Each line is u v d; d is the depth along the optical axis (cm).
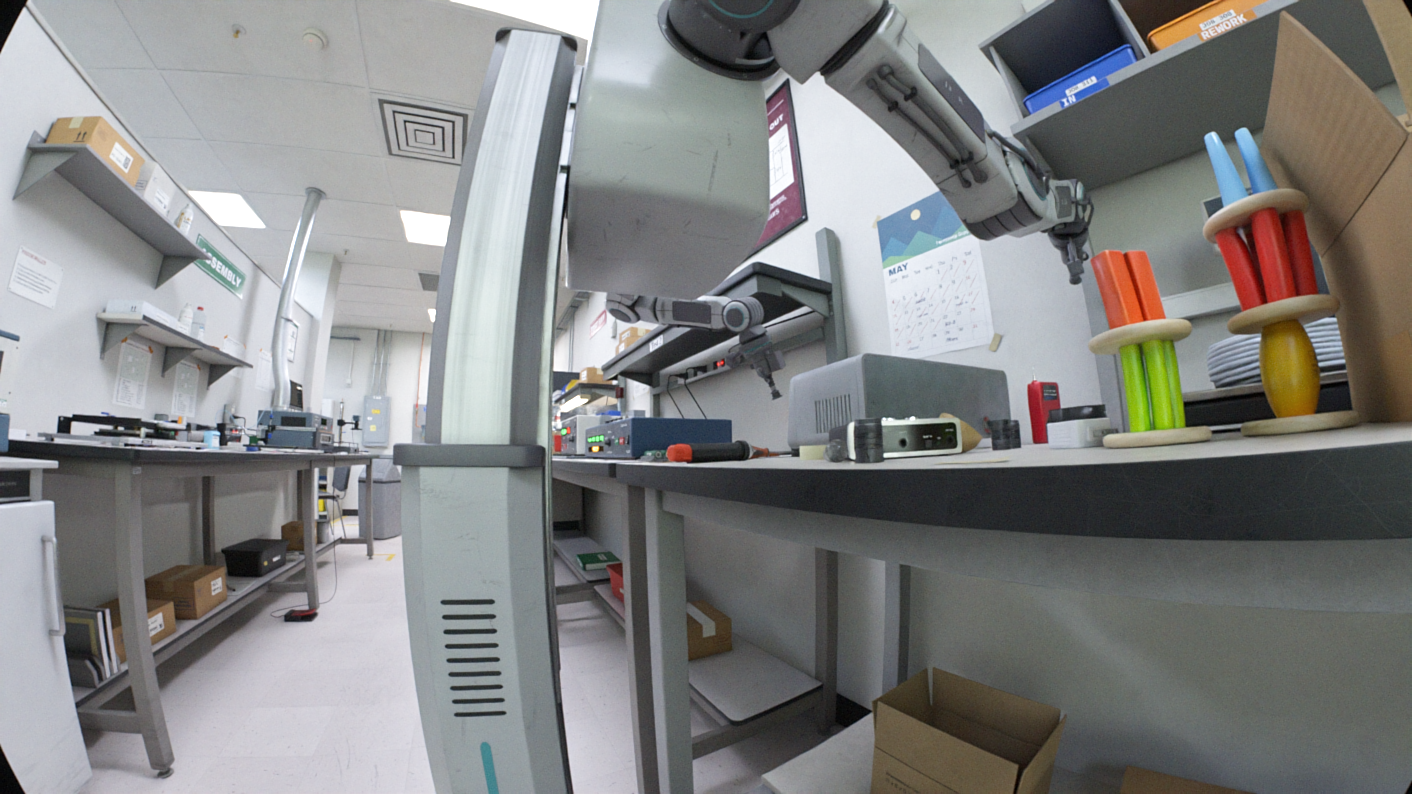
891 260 111.6
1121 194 59.8
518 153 31.7
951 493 20.6
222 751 60.1
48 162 39.0
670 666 61.1
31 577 27.9
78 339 65.8
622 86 27.5
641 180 30.0
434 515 25.1
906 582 95.5
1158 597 14.0
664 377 243.6
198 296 135.3
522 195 31.5
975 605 84.3
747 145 31.5
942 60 92.5
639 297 93.4
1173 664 46.9
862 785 65.7
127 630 47.0
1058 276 72.6
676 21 28.3
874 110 30.9
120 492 51.8
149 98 98.2
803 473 30.9
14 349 29.9
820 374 64.8
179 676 79.9
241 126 142.7
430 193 248.3
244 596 127.5
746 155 31.8
